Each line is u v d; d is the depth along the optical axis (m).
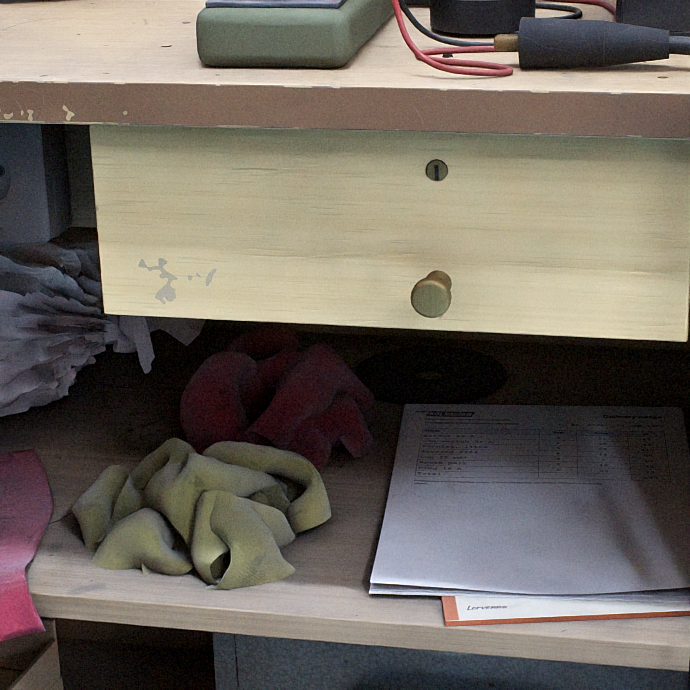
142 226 1.005
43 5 1.173
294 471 1.198
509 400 1.402
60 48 1.037
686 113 0.894
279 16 0.953
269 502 1.205
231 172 0.982
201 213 0.995
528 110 0.910
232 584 1.127
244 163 0.979
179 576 1.147
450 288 0.979
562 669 1.358
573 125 0.908
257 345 1.348
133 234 1.008
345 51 0.955
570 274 0.962
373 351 1.509
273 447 1.206
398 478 1.258
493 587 1.106
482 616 1.080
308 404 1.289
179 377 1.467
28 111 0.969
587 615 1.078
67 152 1.068
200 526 1.137
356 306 0.995
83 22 1.112
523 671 1.366
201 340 1.545
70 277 1.326
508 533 1.176
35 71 0.980
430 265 0.977
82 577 1.149
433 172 0.957
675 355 1.481
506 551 1.152
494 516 1.199
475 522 1.192
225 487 1.155
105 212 1.007
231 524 1.129
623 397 1.400
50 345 1.345
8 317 1.305
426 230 0.971
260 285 1.003
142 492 1.194
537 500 1.219
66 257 1.336
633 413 1.355
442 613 1.093
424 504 1.218
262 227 0.990
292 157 0.972
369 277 0.987
